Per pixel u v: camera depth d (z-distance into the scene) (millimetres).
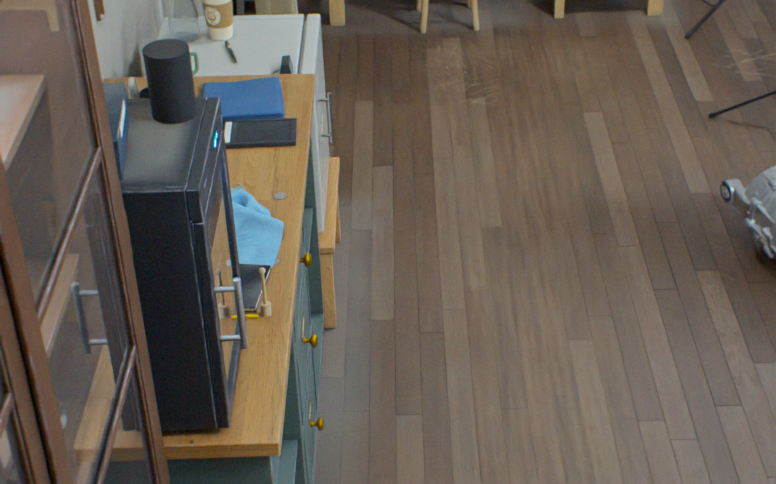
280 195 2964
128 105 2265
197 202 2042
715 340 3881
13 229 1354
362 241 4359
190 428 2297
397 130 4982
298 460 3028
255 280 2675
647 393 3690
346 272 4213
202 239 2080
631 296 4071
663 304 4032
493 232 4385
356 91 5254
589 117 5027
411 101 5173
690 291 4084
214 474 2344
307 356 3220
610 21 5738
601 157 4776
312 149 3661
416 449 3522
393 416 3634
